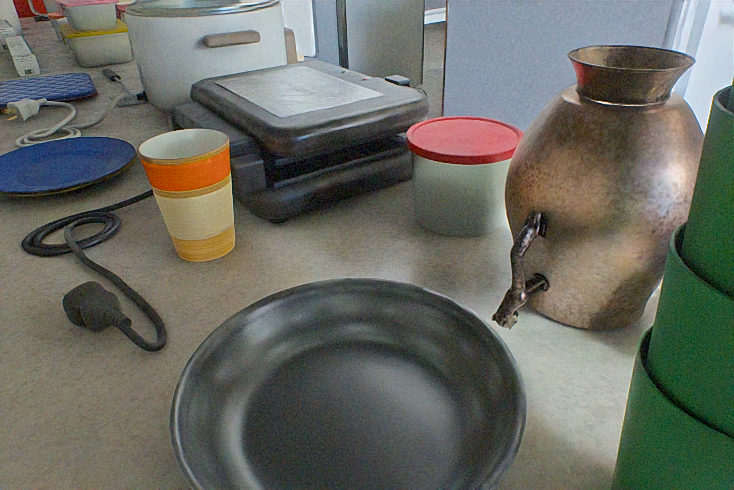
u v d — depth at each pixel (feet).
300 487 0.954
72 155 2.370
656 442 0.695
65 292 1.519
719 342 0.576
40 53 4.645
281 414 1.096
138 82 3.635
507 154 1.565
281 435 1.051
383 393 1.133
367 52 5.387
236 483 0.944
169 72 2.586
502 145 1.613
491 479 0.830
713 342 0.583
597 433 1.050
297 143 1.672
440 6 8.823
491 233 1.734
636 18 3.129
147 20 2.486
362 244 1.699
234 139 1.737
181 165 1.436
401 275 1.542
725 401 0.601
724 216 0.542
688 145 1.070
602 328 1.303
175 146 1.638
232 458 0.997
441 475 0.964
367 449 1.015
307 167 1.836
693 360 0.615
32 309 1.454
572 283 1.231
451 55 3.701
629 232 1.090
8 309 1.457
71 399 1.168
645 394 0.698
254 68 2.670
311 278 1.543
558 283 1.259
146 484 0.982
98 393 1.181
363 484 0.955
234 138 1.745
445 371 1.176
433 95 6.962
